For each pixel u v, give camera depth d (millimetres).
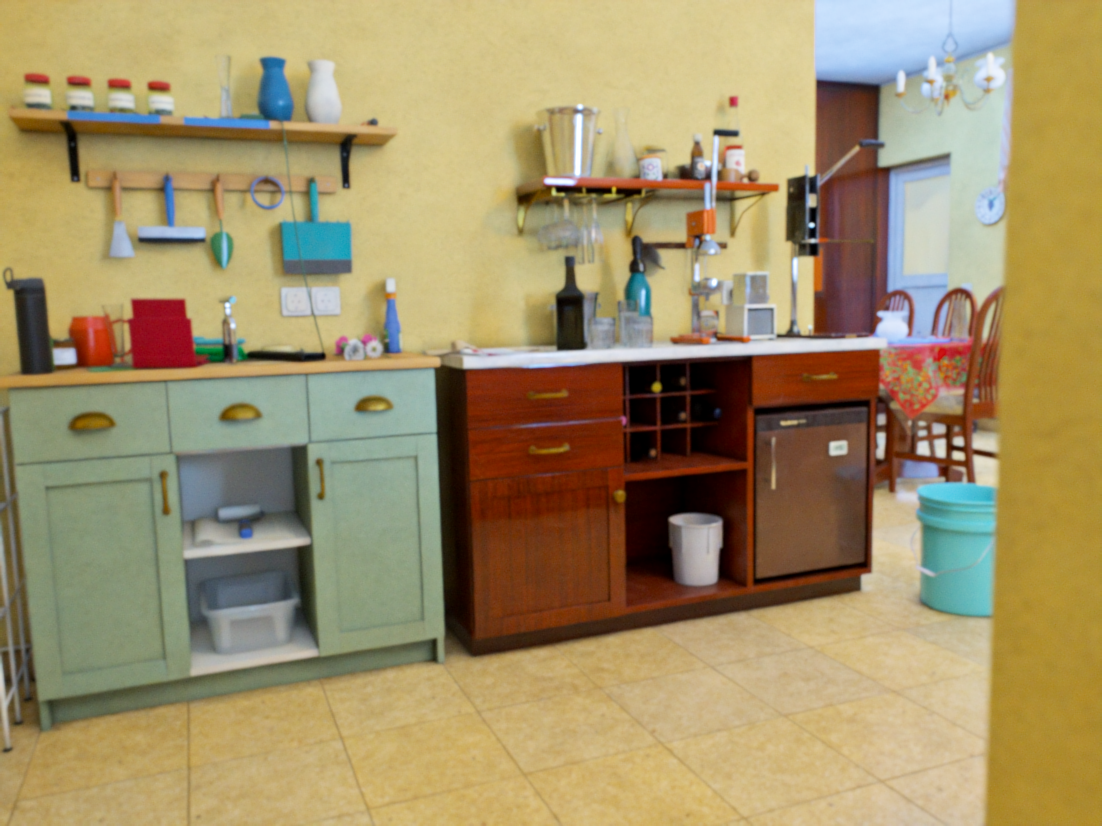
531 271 2968
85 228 2480
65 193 2454
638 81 3038
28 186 2421
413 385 2435
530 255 2961
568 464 2589
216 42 2553
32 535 2136
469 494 2502
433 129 2802
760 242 3279
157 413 2209
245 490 2685
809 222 3102
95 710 2282
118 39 2463
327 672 2490
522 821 1772
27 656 2418
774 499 2892
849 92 7353
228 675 2393
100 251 2499
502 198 2906
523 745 2078
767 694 2316
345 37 2679
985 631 2712
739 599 2930
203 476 2638
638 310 2924
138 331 2198
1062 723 797
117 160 2492
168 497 2237
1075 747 787
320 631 2411
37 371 2118
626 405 2857
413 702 2319
